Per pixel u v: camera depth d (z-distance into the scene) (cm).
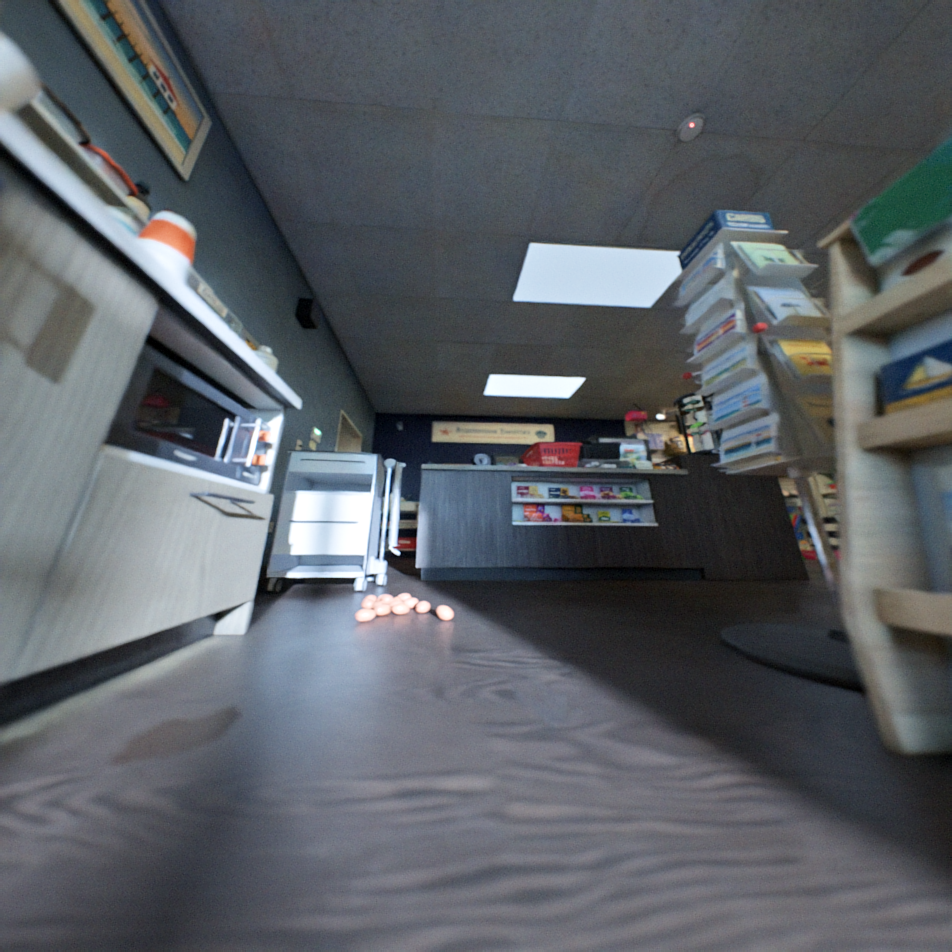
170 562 60.9
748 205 193.3
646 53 132.9
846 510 48.9
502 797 31.8
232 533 78.6
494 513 203.2
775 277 102.0
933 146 163.6
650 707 49.0
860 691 54.7
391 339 325.7
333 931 20.9
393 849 26.4
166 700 50.1
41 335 40.4
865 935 20.9
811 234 211.3
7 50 35.0
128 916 21.6
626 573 201.2
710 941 20.5
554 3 120.7
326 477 180.3
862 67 136.6
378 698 51.2
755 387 84.0
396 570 249.3
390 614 106.9
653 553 201.2
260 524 90.6
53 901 22.5
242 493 82.0
